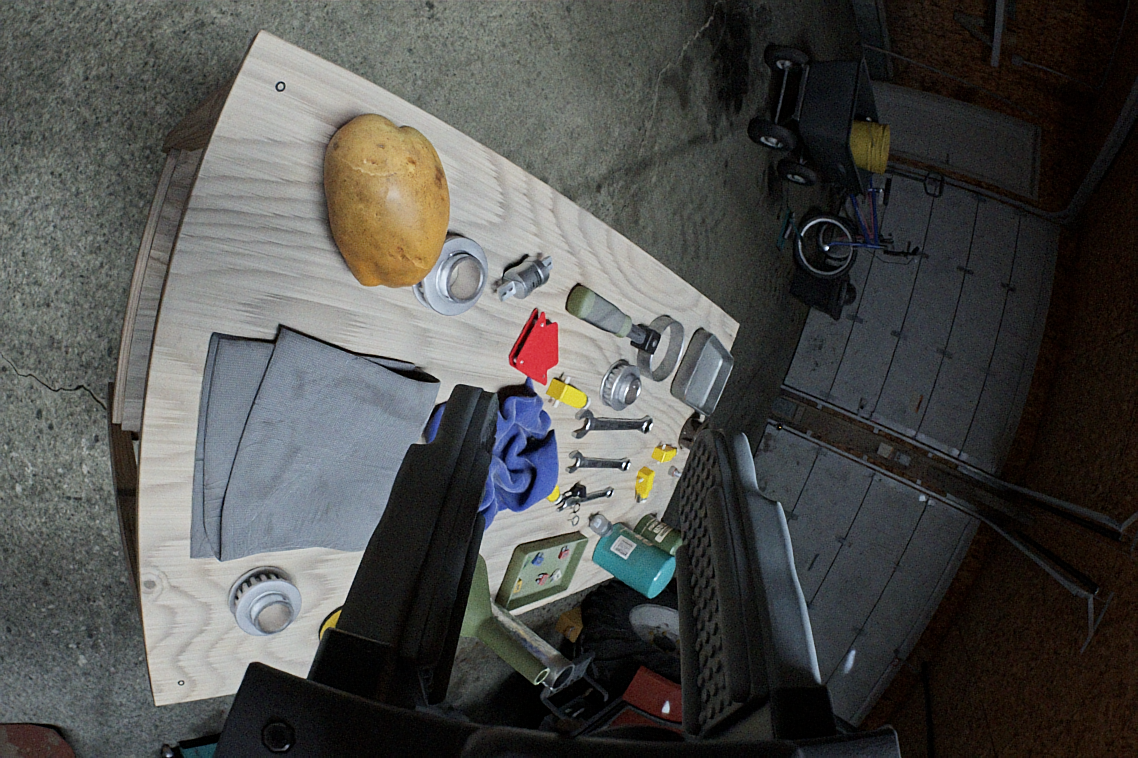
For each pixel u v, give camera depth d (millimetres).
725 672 74
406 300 380
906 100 3907
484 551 581
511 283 436
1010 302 3184
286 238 288
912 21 2930
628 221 1772
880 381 3938
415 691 77
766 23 2037
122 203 626
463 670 2067
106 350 689
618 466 747
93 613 751
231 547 305
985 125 3368
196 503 289
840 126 1867
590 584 863
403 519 87
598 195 1597
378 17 839
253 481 317
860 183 2263
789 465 4389
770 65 2153
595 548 810
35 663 610
